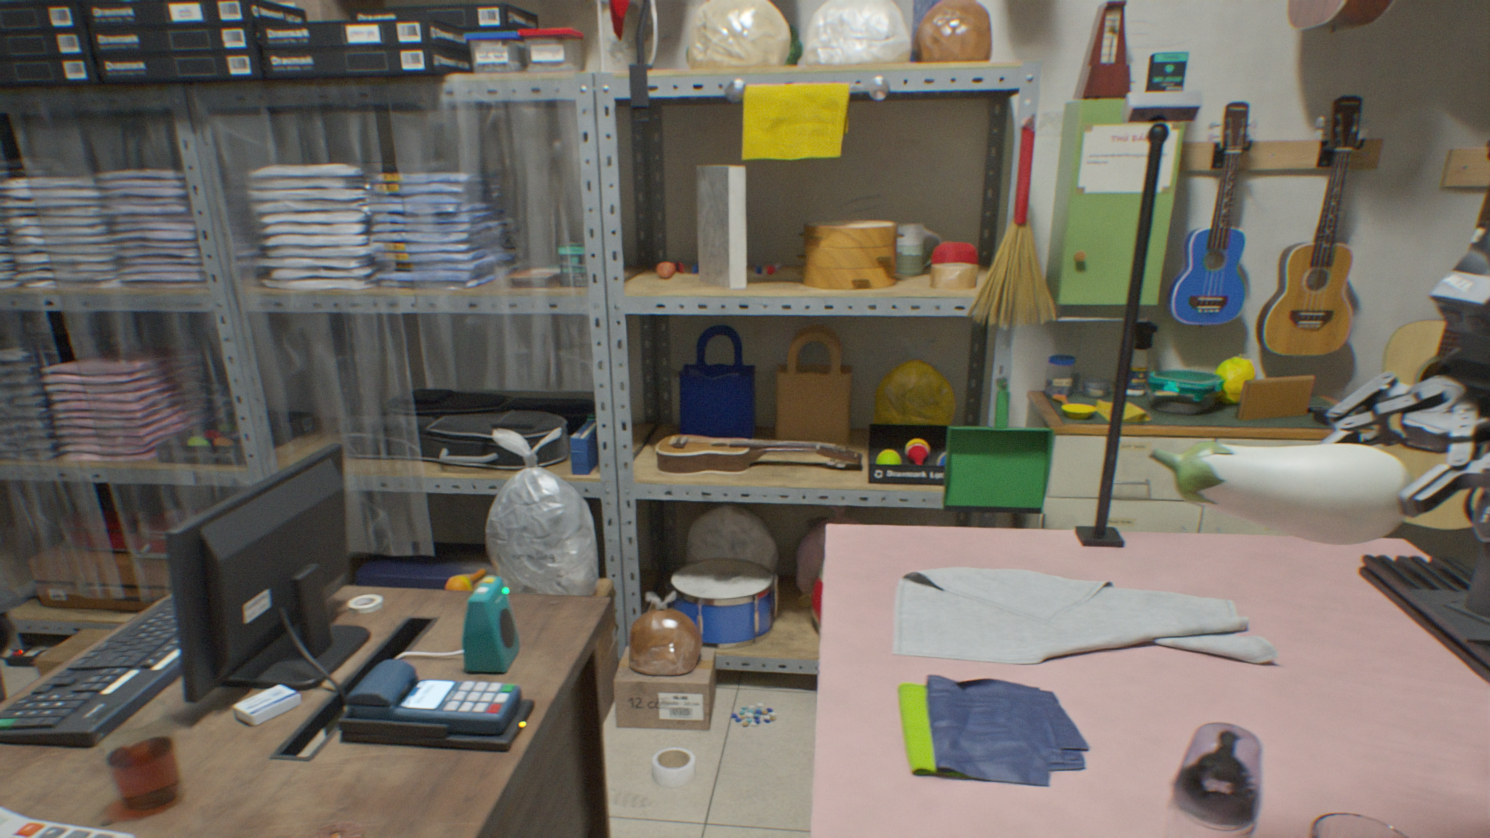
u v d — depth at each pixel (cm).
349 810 103.2
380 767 110.3
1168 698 109.3
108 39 219.7
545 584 244.6
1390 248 258.6
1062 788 94.5
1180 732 103.1
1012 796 93.5
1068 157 247.7
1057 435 250.2
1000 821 90.1
